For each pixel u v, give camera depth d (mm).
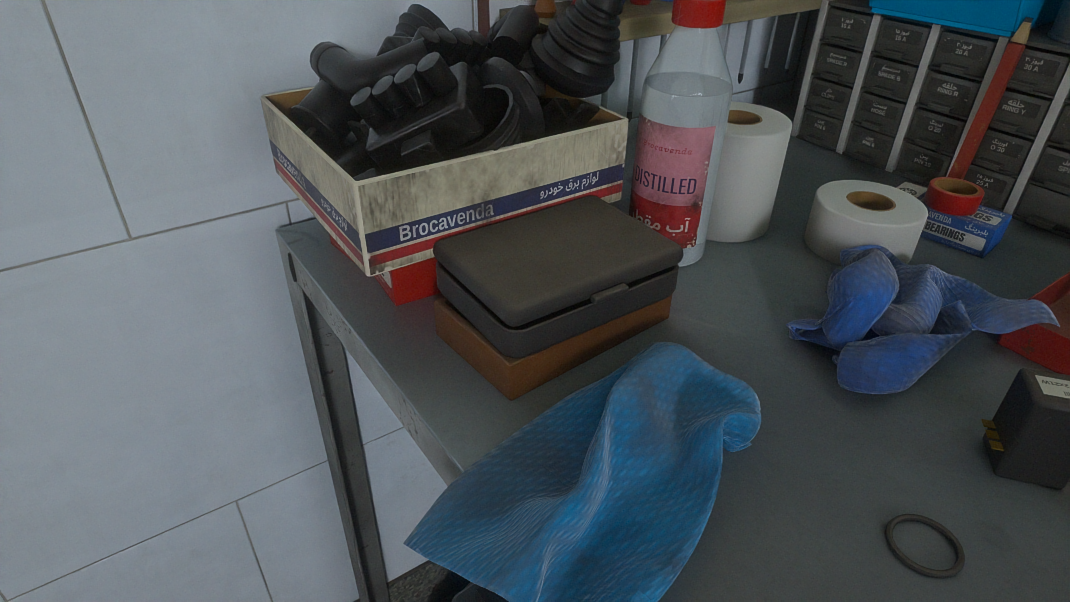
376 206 423
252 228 611
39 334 550
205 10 510
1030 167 628
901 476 384
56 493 622
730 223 593
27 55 462
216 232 594
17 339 542
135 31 491
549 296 404
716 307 520
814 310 519
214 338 640
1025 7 591
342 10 567
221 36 524
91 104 496
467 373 451
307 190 506
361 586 880
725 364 463
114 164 523
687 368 435
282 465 761
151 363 616
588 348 457
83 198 522
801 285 549
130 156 527
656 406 403
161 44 504
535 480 375
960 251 600
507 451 393
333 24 568
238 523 764
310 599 897
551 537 311
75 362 577
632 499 361
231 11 520
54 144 495
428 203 444
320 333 688
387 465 861
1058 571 335
